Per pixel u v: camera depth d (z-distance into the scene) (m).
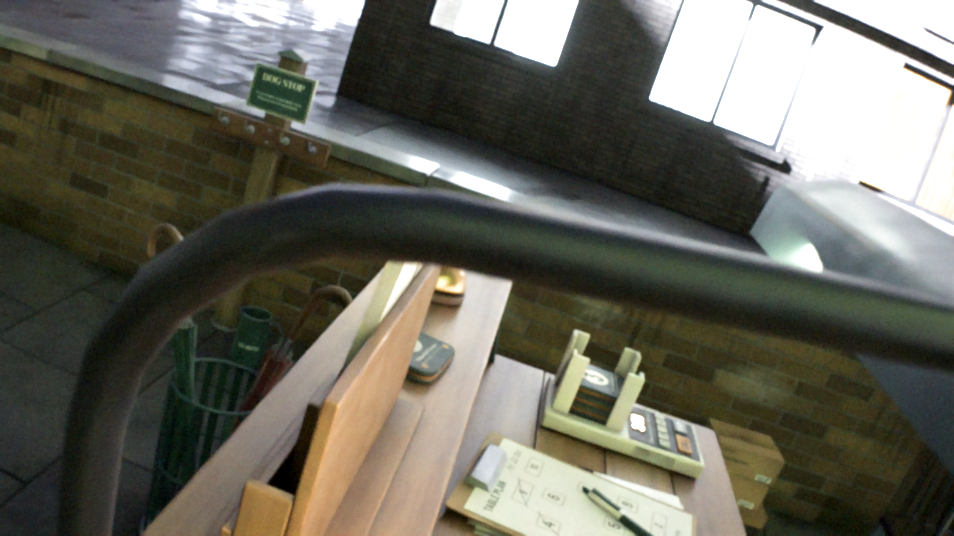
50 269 3.245
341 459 0.502
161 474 1.880
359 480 0.631
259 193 3.130
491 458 1.045
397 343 0.593
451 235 0.137
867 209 0.298
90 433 0.161
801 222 0.317
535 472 1.069
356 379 0.447
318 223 0.141
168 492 1.874
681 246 0.136
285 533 0.441
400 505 0.634
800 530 3.147
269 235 0.143
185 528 0.522
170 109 3.230
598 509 1.025
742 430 2.966
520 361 3.266
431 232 0.138
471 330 1.044
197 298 0.150
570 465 1.119
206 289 0.149
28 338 2.686
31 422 2.257
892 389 0.192
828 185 0.354
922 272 0.212
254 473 0.594
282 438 0.652
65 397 2.446
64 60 3.221
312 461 0.425
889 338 0.130
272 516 0.439
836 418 3.118
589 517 1.000
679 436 1.273
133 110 3.257
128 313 0.152
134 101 3.246
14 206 3.472
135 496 2.134
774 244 0.337
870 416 3.091
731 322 0.135
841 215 0.292
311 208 0.141
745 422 3.182
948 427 0.160
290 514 0.438
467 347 0.986
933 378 0.175
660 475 1.201
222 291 0.150
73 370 2.609
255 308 3.086
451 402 0.834
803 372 3.091
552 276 0.137
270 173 3.103
